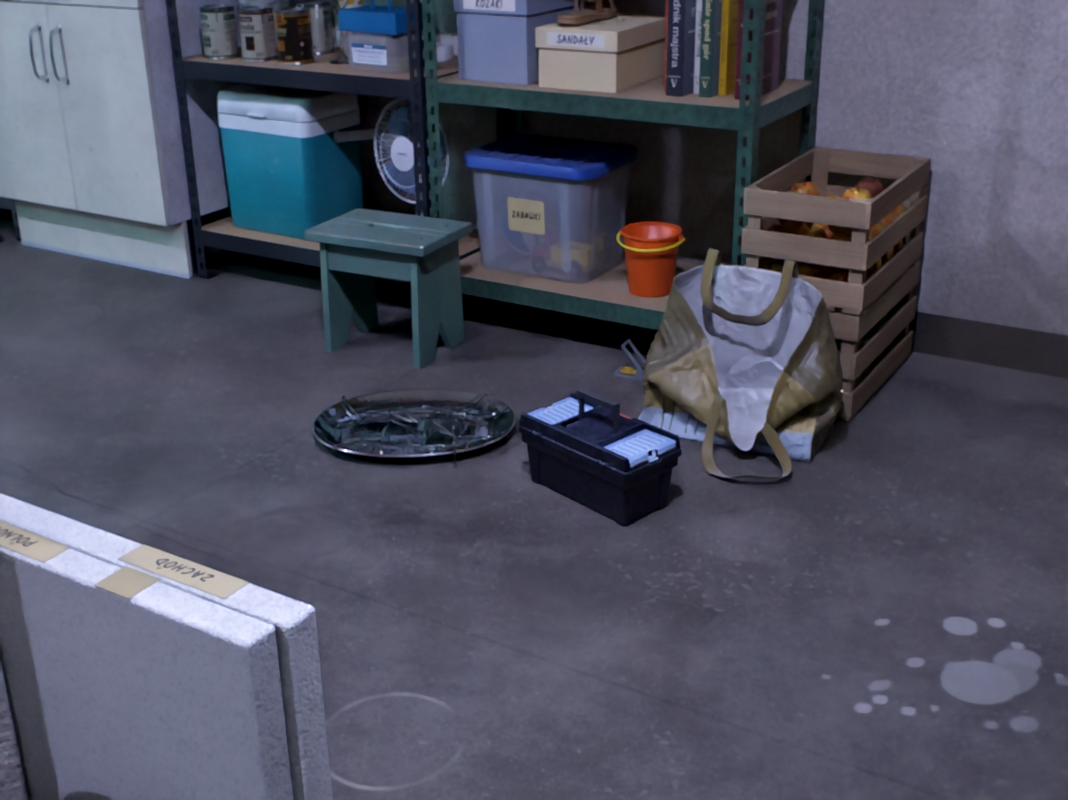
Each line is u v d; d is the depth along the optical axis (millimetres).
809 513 2423
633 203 3448
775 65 2918
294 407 2945
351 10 3301
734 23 2858
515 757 1798
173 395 3028
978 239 2987
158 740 1256
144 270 3942
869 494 2487
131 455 2732
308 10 3448
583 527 2396
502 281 3271
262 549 2351
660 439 2410
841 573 2224
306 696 1195
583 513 2446
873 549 2295
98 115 3735
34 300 3702
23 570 1285
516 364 3154
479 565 2279
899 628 2065
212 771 1223
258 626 1152
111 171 3787
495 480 2582
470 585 2218
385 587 2219
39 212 4136
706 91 2876
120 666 1248
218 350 3294
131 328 3463
